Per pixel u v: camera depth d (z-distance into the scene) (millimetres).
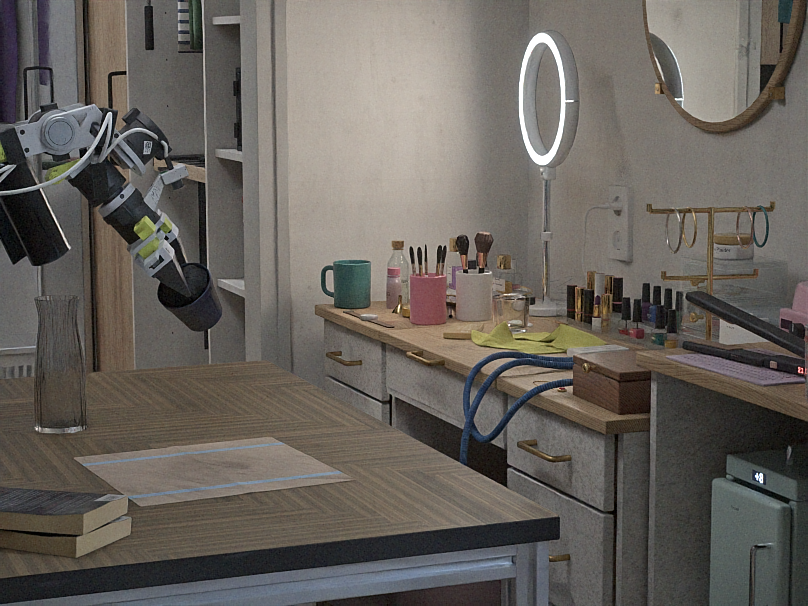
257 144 3794
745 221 3229
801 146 3054
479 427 3101
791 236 3097
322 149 3856
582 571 2763
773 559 2482
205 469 2464
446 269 4003
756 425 2713
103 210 2390
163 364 5079
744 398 2382
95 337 5758
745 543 2546
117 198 2382
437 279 3542
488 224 4027
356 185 3896
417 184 3950
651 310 3334
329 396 2986
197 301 2422
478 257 3593
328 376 3837
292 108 3819
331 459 2529
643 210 3570
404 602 3031
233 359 4481
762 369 2467
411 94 3916
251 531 2155
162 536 2134
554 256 3948
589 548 2737
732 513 2574
